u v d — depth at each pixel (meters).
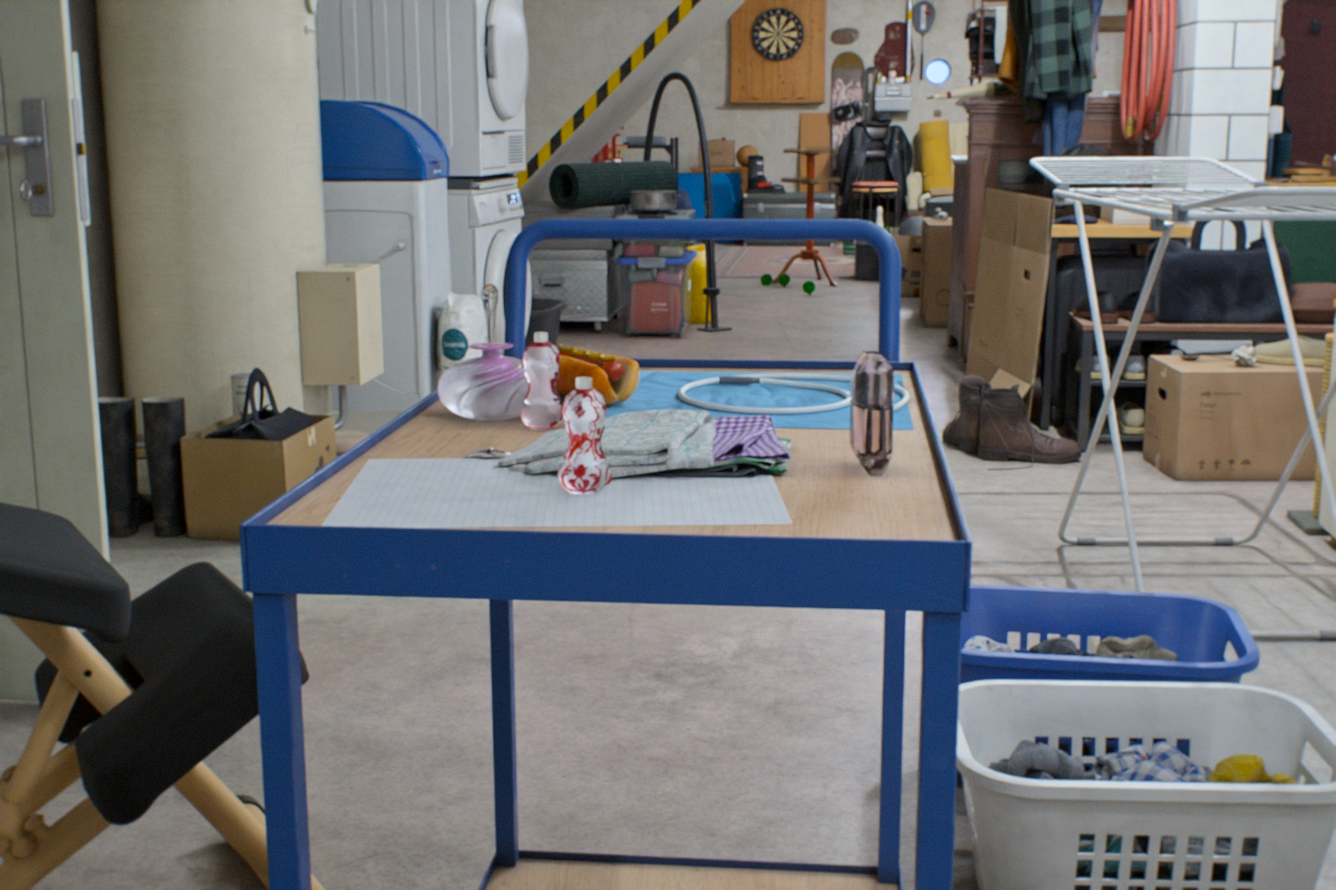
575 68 7.709
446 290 5.682
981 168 6.627
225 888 2.325
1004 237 5.890
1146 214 3.224
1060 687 2.387
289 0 4.642
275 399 4.781
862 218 14.509
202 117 4.551
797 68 14.374
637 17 7.629
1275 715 2.337
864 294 9.898
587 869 1.996
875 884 1.953
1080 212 3.991
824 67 14.347
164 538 4.255
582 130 7.924
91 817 2.048
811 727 2.923
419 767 2.753
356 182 5.347
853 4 14.276
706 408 1.610
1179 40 5.724
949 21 14.216
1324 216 3.087
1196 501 4.603
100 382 4.872
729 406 1.591
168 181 4.588
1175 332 5.161
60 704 2.099
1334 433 4.069
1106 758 2.239
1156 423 5.018
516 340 1.923
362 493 1.261
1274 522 4.364
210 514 4.220
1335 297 5.129
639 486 1.280
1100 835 2.067
